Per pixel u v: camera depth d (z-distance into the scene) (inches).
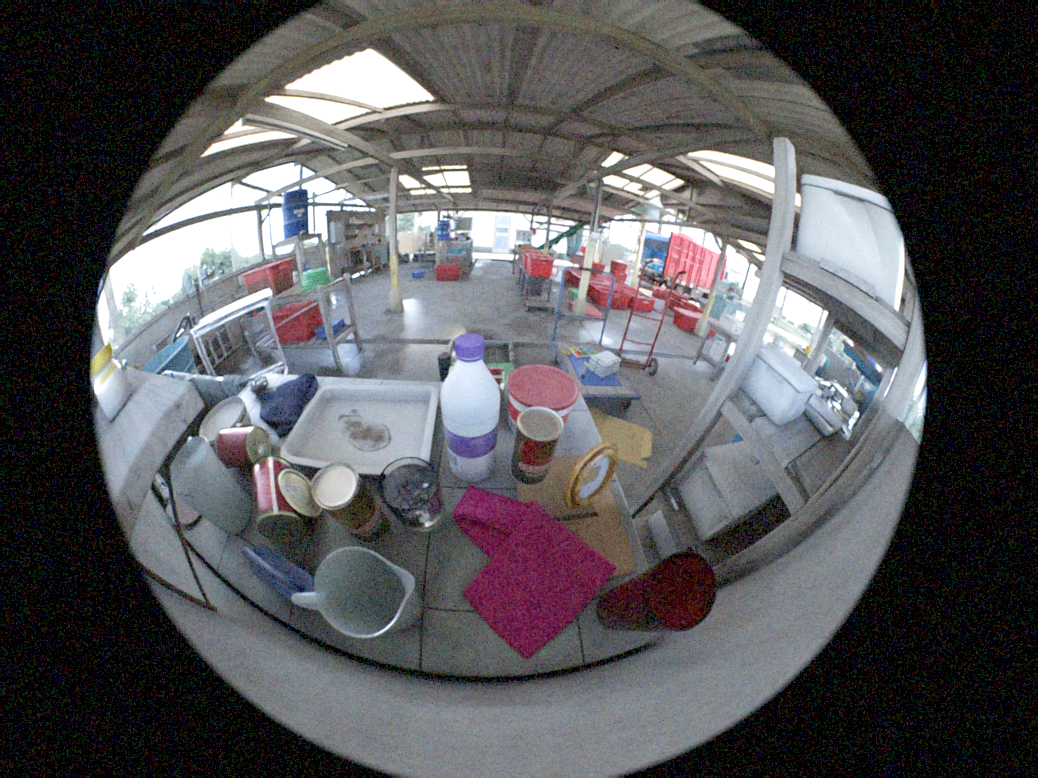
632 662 4.42
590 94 40.59
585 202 209.52
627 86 24.97
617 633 6.57
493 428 12.78
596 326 133.61
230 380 19.76
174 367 24.82
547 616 7.77
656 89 22.72
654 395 80.09
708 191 109.59
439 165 161.10
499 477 15.41
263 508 7.04
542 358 95.67
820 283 5.86
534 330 118.99
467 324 119.07
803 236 6.87
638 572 9.57
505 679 5.14
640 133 60.67
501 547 11.22
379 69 19.92
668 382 88.74
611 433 63.05
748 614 2.81
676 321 161.72
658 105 31.18
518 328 119.40
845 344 10.75
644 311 180.19
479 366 11.20
